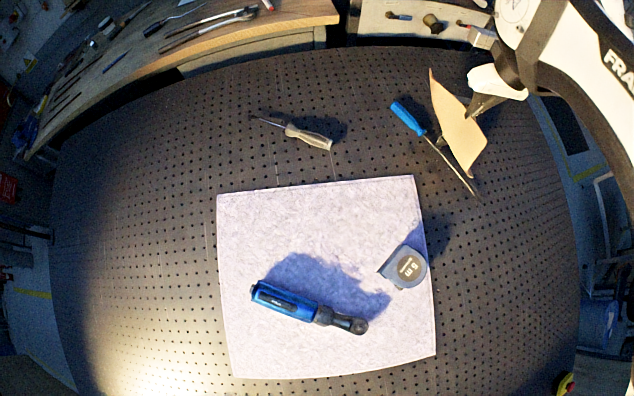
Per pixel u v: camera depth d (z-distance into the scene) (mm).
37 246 1101
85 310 348
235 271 399
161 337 356
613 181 1422
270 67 533
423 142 480
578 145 1499
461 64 562
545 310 369
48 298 972
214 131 481
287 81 523
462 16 607
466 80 543
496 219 435
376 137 487
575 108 61
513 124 510
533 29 64
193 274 398
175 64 541
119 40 530
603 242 1203
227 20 479
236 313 378
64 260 378
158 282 389
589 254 1180
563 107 1638
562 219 435
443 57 565
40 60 419
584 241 1217
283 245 414
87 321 340
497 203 445
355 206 435
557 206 446
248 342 363
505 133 499
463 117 352
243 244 413
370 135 481
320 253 411
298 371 350
